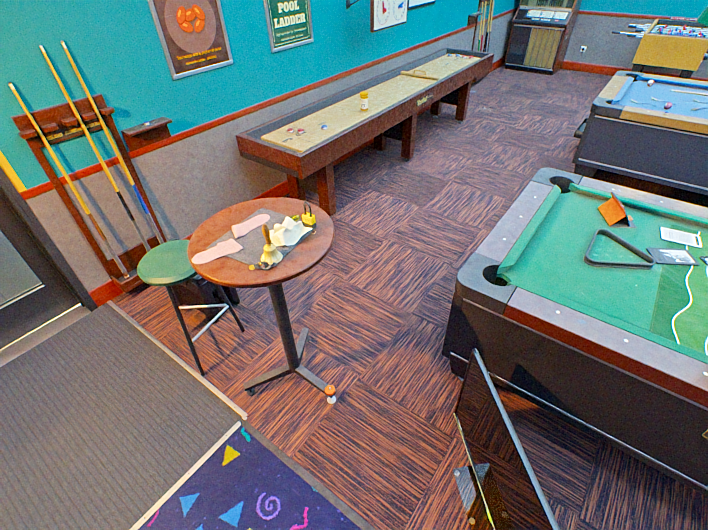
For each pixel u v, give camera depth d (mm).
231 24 2720
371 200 3739
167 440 1978
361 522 1687
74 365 2337
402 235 3296
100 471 1868
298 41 3248
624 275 1765
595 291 1689
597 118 3435
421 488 1790
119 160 2401
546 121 5221
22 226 2268
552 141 4721
